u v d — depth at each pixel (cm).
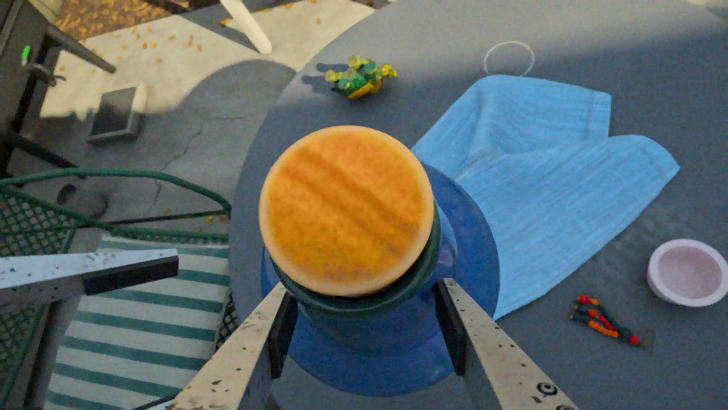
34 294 14.8
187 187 74.5
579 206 44.0
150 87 182.4
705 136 43.8
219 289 79.9
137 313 79.5
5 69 148.5
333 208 8.9
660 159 43.1
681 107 45.5
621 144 43.8
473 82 54.3
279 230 8.8
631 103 47.3
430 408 42.7
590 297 41.8
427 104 55.2
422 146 52.9
